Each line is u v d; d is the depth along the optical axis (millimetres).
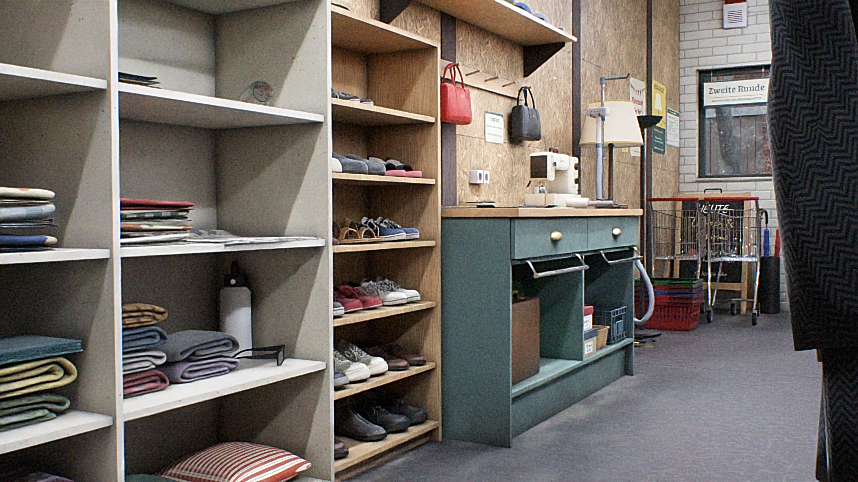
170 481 2086
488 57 4272
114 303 1751
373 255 3313
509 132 4502
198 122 2385
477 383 3156
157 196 2396
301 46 2419
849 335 826
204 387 2056
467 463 2908
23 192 1631
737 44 7469
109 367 1763
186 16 2483
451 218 3191
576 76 5364
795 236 849
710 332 6057
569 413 3628
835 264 829
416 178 3045
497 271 3102
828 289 834
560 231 3460
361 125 3252
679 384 4227
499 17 3957
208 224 2571
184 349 2100
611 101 5116
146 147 2359
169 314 2440
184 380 2102
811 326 849
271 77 2476
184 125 2463
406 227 3234
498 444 3120
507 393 3096
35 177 1867
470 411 3174
